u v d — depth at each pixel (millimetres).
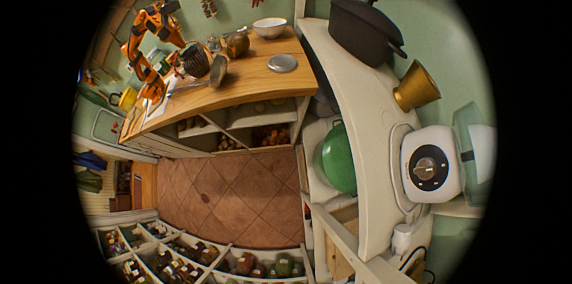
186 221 744
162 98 236
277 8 287
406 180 96
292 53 279
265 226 812
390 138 136
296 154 944
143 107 250
